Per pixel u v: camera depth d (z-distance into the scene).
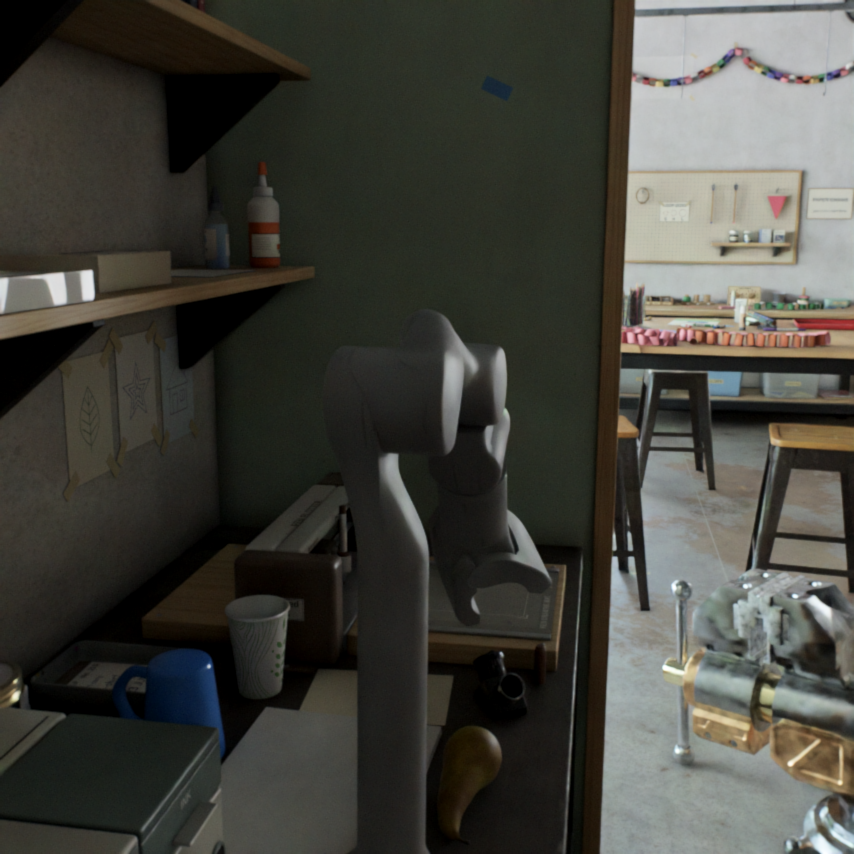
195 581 1.511
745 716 2.294
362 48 1.692
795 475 5.403
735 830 2.254
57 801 0.666
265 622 1.175
